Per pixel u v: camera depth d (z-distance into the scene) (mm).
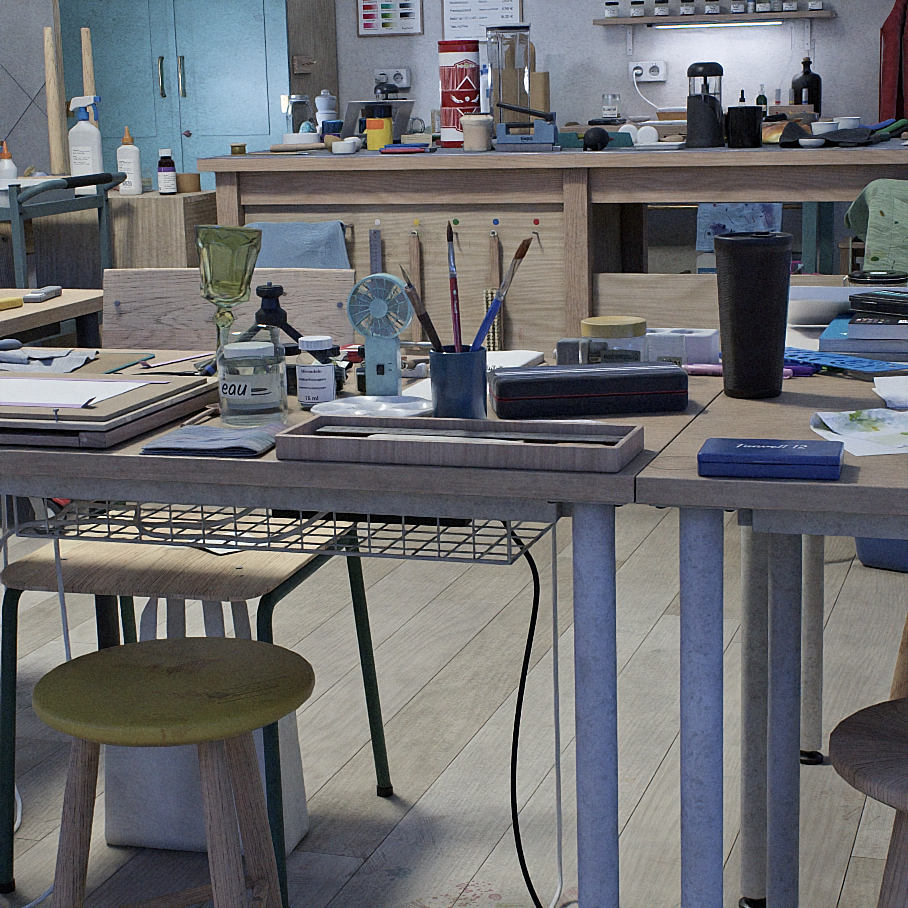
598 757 1731
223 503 1850
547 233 4540
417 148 4683
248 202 4750
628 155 4365
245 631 2680
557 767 2447
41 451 1818
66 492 1904
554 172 4483
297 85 6766
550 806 2785
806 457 1595
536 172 4497
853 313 2445
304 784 2900
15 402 1901
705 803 1707
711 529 1655
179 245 4780
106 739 1888
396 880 2546
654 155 4346
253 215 4774
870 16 6494
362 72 7117
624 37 6777
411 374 2193
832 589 3887
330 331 2676
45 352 2391
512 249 4576
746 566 2324
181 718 1898
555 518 1743
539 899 2474
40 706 1952
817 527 1666
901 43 6451
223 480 1760
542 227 4541
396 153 4589
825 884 2495
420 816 2763
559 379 1914
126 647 2141
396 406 1913
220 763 1942
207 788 1941
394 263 4680
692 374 2155
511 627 3687
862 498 1573
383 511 1797
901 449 1711
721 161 4300
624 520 4530
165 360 2386
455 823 2733
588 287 4497
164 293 2757
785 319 1986
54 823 2775
